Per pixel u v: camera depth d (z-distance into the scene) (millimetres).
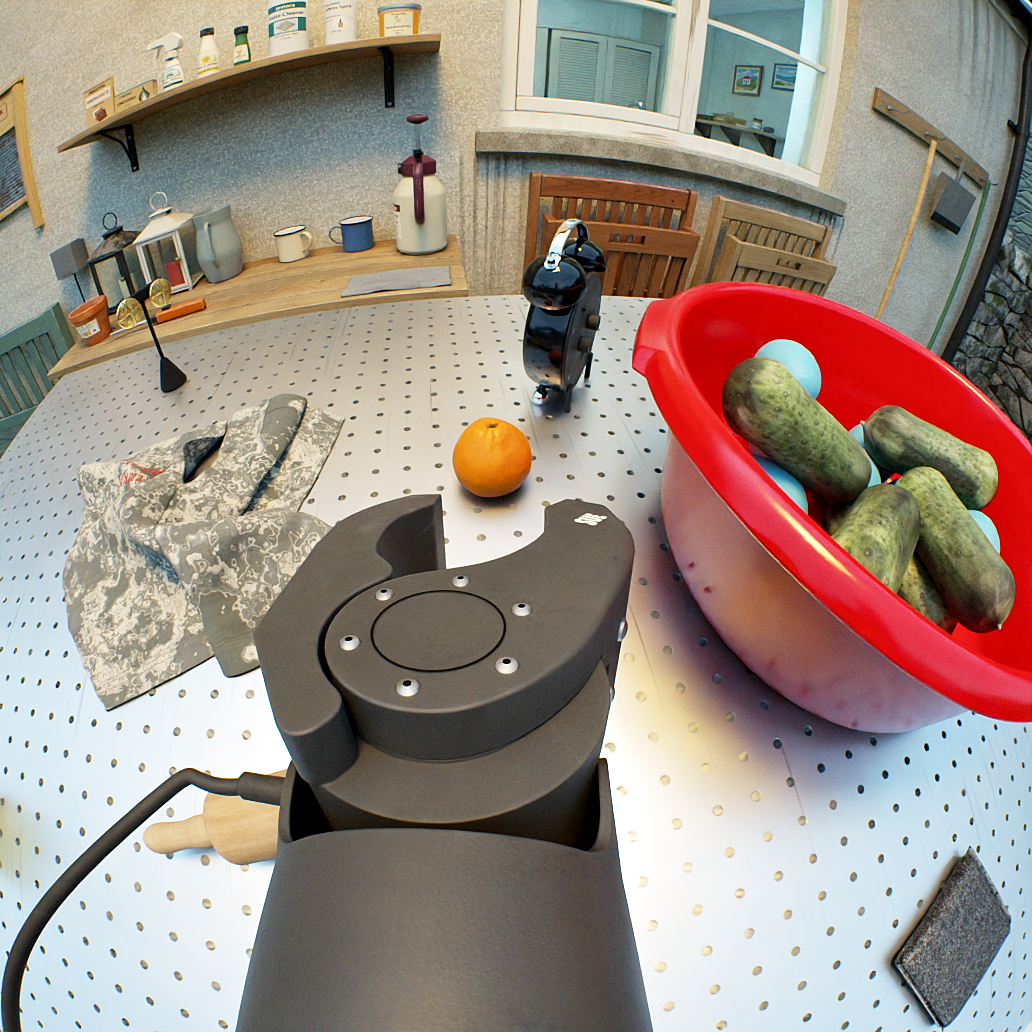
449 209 1054
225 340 520
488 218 1090
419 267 910
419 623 84
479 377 450
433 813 60
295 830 71
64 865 133
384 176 951
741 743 225
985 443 268
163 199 816
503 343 500
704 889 172
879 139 844
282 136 800
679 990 135
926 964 95
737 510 164
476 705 66
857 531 199
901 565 194
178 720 216
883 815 183
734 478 167
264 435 358
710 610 251
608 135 976
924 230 1091
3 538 288
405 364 465
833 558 138
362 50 597
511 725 71
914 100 678
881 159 903
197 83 517
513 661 73
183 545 239
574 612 87
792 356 299
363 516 134
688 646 267
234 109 701
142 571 275
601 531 124
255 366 469
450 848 51
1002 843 139
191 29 469
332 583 96
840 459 257
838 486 268
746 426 256
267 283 888
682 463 247
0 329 838
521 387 440
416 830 53
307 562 105
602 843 63
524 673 72
